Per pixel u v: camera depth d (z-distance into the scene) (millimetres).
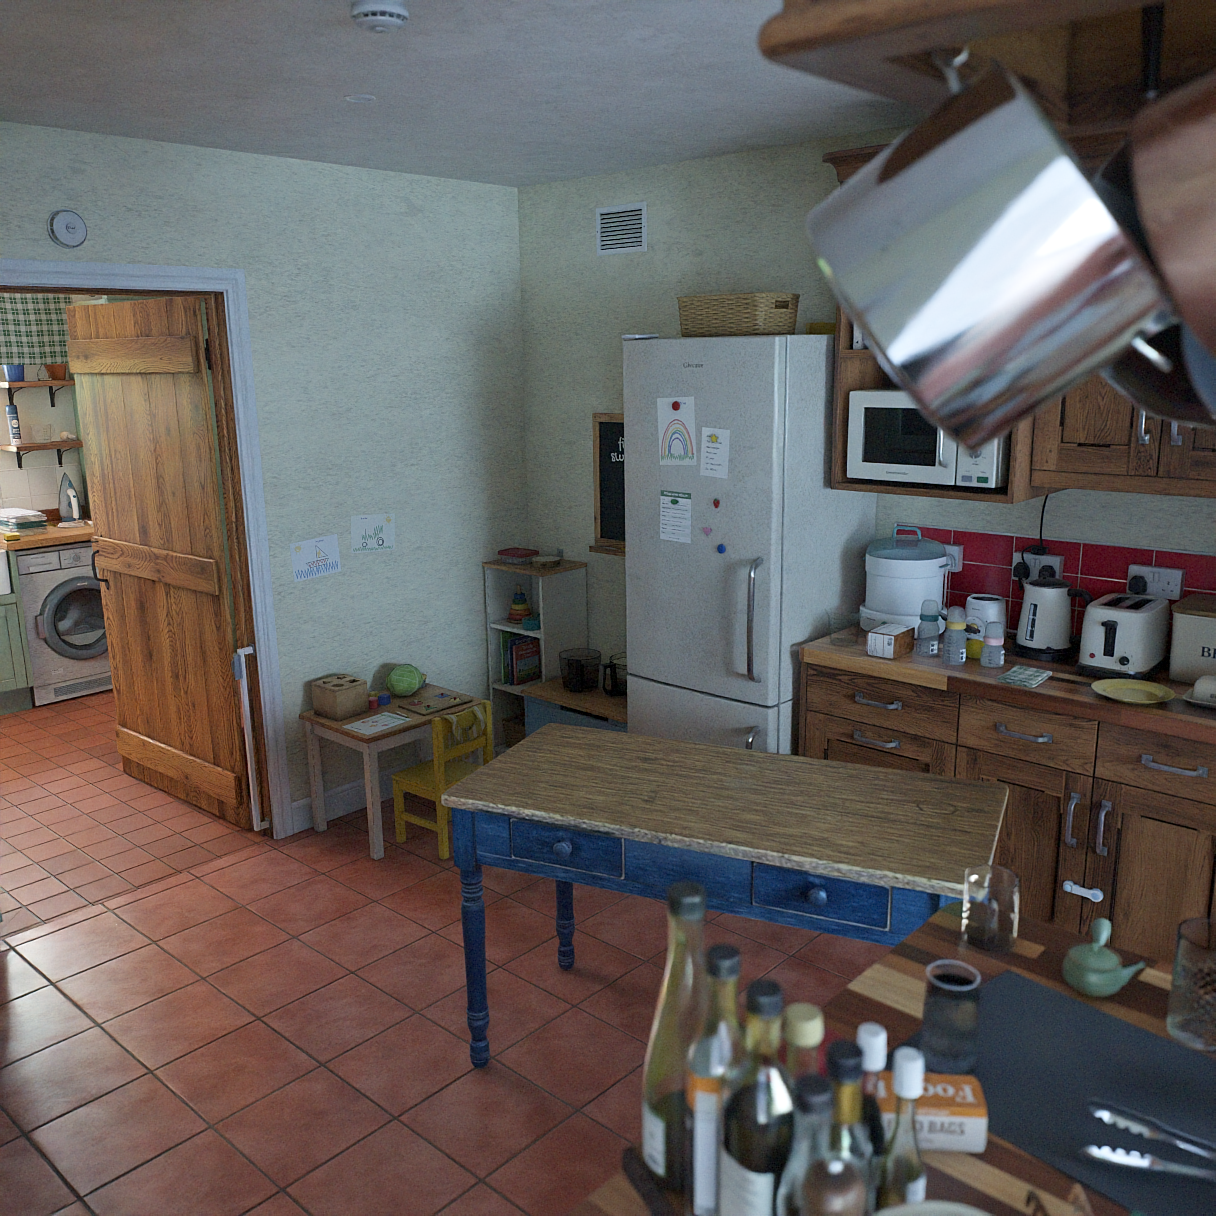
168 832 4336
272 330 3946
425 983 3266
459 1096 2768
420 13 2266
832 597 3617
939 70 1067
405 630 4586
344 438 4233
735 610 3448
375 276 4231
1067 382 947
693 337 3448
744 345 3250
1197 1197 1191
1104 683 2936
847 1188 830
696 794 2673
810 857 2333
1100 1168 1236
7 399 6100
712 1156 1016
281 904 3751
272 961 3399
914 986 1596
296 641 4205
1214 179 760
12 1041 3022
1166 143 788
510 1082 2817
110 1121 2698
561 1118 2682
